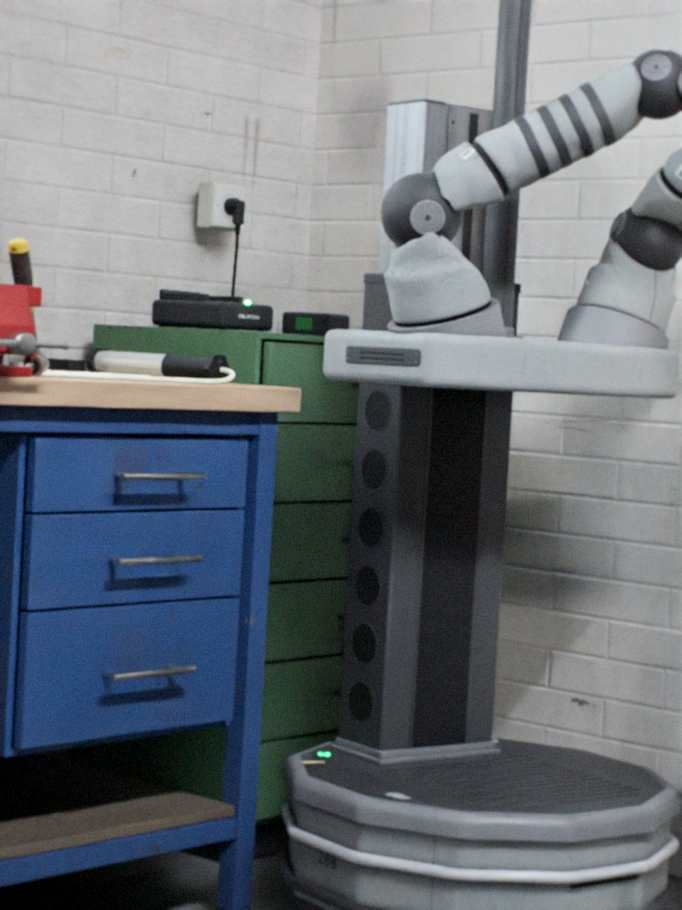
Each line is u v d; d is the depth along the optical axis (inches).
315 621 141.03
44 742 112.59
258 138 160.96
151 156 152.34
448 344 114.09
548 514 150.16
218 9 156.48
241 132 159.45
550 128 113.91
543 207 150.46
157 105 152.40
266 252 162.68
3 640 111.52
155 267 153.54
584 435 147.99
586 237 147.87
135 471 116.25
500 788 120.18
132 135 150.71
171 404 116.34
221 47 157.04
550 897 114.24
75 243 147.30
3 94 141.24
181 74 154.03
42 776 130.14
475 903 113.78
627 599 145.48
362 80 162.47
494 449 129.77
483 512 129.62
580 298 125.74
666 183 123.30
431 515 127.03
